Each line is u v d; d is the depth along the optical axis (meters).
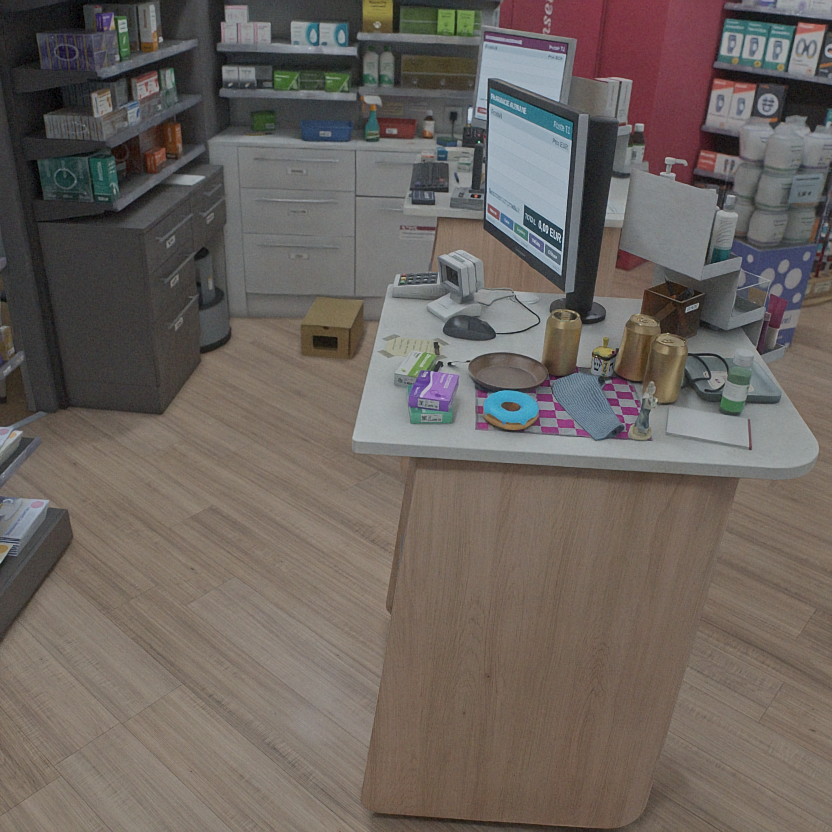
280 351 4.000
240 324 4.249
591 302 1.864
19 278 3.142
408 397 1.439
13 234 3.057
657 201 1.694
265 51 3.746
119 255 3.121
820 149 3.765
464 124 4.206
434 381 1.484
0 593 2.314
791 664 2.381
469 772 1.805
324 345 4.058
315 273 4.216
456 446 1.385
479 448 1.383
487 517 1.471
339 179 3.986
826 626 2.521
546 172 1.619
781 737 2.156
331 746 2.085
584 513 1.456
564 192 1.566
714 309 1.808
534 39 2.698
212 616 2.461
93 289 3.199
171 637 2.381
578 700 1.679
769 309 1.951
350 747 2.085
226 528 2.822
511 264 2.649
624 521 1.460
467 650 1.628
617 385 1.594
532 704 1.692
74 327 3.288
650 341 1.562
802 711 2.233
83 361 3.359
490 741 1.752
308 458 3.212
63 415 3.411
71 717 2.122
